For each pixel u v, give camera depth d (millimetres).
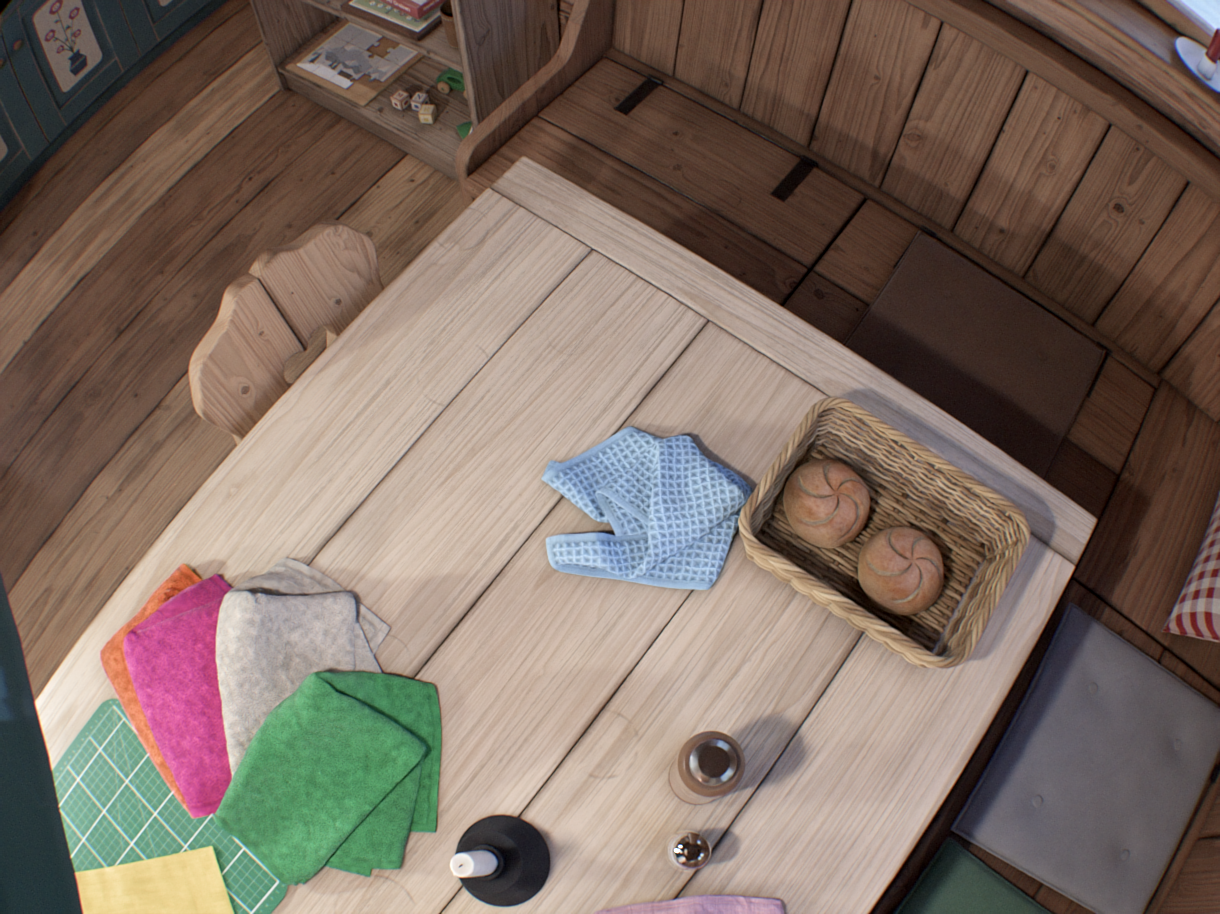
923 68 1300
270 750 836
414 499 1005
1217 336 1267
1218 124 1006
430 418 1042
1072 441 1372
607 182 1544
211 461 1844
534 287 1108
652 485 971
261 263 978
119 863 836
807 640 950
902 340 1402
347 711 853
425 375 1062
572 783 893
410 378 1061
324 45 2176
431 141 2041
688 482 976
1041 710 1185
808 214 1524
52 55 1902
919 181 1475
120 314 1987
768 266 1481
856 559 977
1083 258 1362
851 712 921
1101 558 1297
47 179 2175
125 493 1815
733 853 867
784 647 947
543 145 1577
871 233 1512
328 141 2176
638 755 905
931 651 940
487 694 926
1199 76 962
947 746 906
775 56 1462
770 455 1028
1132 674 1200
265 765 835
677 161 1564
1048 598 966
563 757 904
